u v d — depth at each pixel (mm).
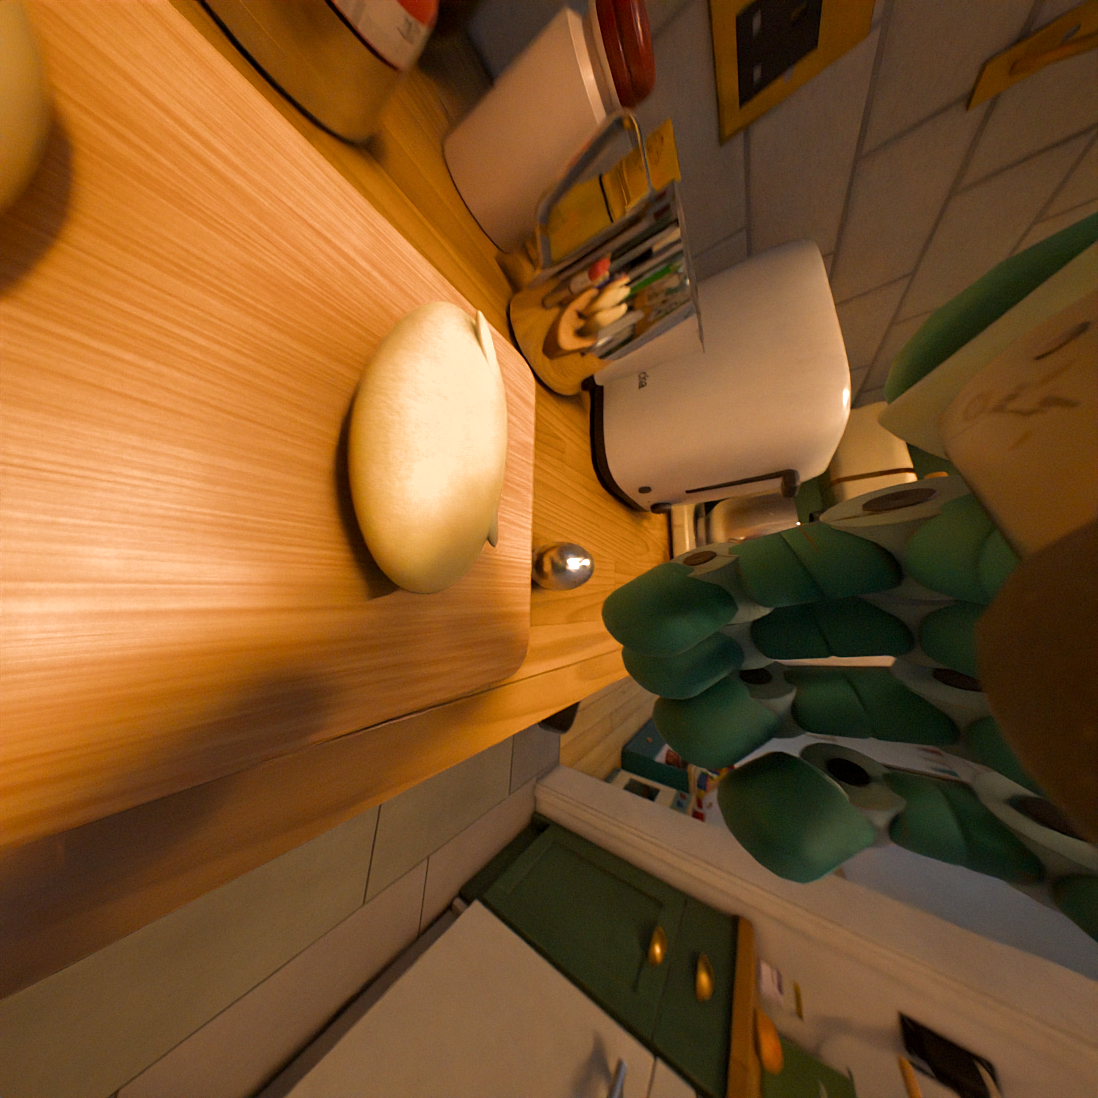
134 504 59
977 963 763
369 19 93
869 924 850
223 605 67
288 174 86
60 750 50
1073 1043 631
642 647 54
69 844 61
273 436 77
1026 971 748
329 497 86
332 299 92
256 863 81
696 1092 630
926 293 349
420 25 98
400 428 69
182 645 62
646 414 259
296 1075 669
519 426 165
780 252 230
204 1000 600
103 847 64
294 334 83
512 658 141
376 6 91
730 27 189
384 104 116
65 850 60
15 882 56
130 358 60
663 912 979
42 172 54
